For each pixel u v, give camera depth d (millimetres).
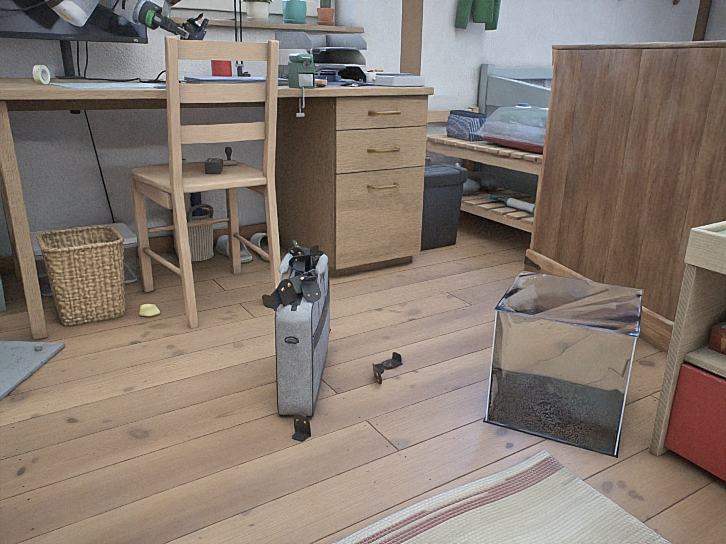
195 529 1153
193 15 2694
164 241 2698
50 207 2430
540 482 1285
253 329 1980
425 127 2425
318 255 1617
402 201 2471
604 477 1321
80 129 2406
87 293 1967
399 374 1719
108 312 2027
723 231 1267
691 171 1754
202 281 2385
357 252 2424
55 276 1906
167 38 1666
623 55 1963
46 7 2094
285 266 1519
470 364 1785
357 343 1898
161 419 1489
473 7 3149
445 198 2785
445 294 2307
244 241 2321
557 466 1336
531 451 1399
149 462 1336
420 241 2585
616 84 2002
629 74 1946
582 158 2189
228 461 1342
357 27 2877
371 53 2994
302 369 1441
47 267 1931
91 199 2501
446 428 1475
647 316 1941
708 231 1212
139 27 2260
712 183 1692
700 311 1304
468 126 2988
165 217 2683
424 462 1351
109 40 2221
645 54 1878
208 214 2588
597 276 2169
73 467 1317
